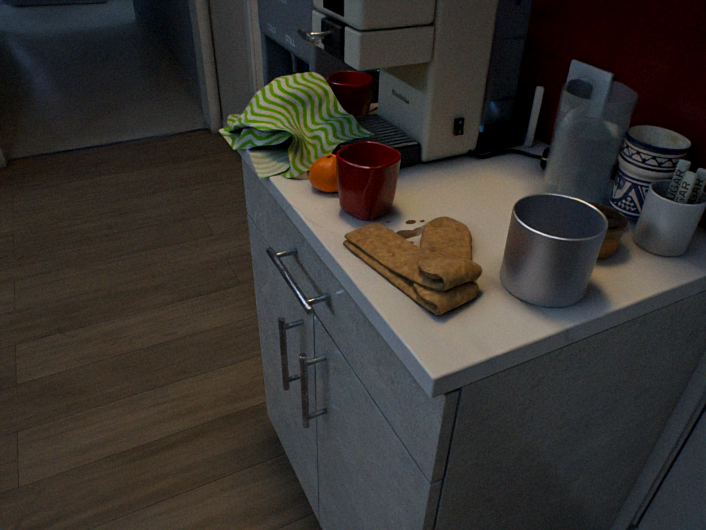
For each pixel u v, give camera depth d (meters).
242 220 2.477
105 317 1.936
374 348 0.704
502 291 0.647
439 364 0.550
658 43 0.762
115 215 2.490
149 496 1.395
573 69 0.890
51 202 2.573
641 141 0.776
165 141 3.153
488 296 0.638
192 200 2.613
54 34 5.032
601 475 0.897
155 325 1.909
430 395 0.550
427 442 0.630
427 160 0.907
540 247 0.586
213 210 2.542
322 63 1.056
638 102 0.811
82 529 1.322
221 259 2.232
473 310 0.618
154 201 2.599
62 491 1.400
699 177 0.673
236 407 1.630
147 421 1.582
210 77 3.072
